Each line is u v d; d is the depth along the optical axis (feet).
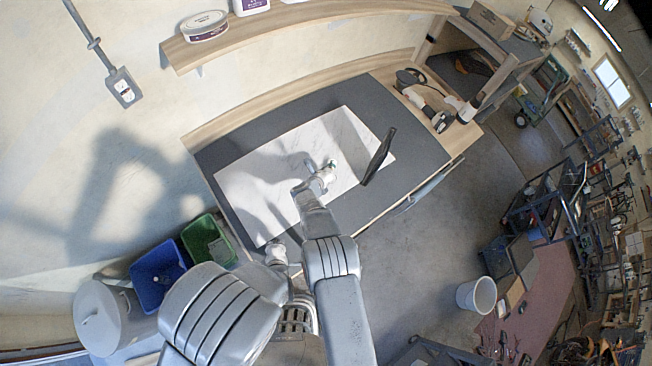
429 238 5.525
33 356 2.218
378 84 3.359
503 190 5.955
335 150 2.966
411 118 3.173
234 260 4.894
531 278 5.032
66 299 3.510
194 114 2.503
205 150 2.988
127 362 4.516
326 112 3.153
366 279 5.278
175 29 1.395
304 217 1.476
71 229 2.416
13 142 0.940
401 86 3.179
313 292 1.224
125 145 2.161
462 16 2.215
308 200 1.762
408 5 1.690
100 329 3.035
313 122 3.087
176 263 5.343
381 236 5.540
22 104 0.807
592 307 4.066
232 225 2.725
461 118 3.157
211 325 0.528
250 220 2.720
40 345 2.586
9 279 1.752
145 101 1.884
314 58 2.724
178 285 0.564
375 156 2.477
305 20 1.436
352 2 1.596
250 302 0.609
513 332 4.705
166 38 1.424
